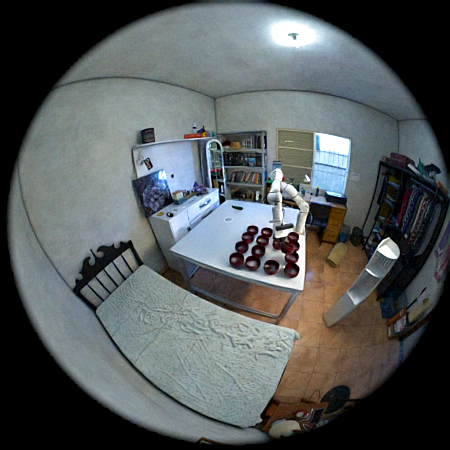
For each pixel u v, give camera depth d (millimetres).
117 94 689
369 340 613
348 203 2118
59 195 540
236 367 605
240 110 2168
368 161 1522
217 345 770
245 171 2834
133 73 623
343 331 918
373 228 1816
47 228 437
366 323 840
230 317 985
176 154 1786
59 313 220
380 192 1483
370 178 1640
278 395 496
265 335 812
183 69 909
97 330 563
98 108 594
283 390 538
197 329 886
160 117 1363
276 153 2364
